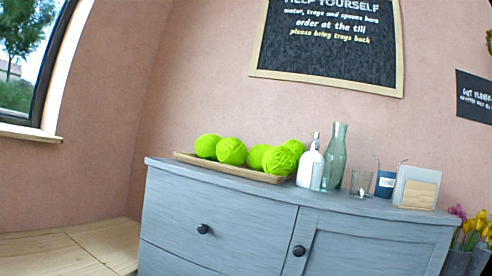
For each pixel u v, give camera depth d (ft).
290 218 1.998
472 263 1.799
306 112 3.457
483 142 2.388
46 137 2.450
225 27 4.069
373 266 1.704
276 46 3.671
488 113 2.364
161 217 2.409
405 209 1.832
